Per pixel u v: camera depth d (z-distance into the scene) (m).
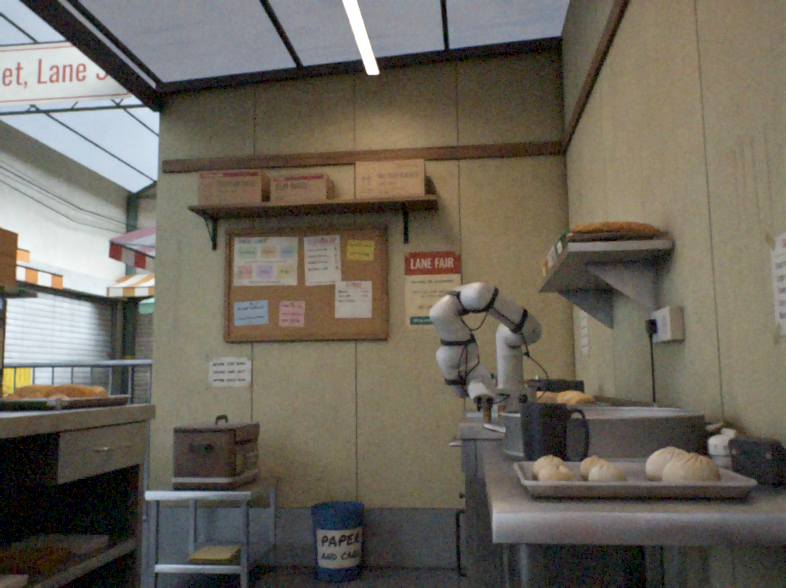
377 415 3.724
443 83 3.897
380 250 3.813
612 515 0.879
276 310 3.837
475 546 1.794
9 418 1.520
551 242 3.729
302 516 3.705
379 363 3.755
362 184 3.644
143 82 3.820
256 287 3.865
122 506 2.188
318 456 3.733
